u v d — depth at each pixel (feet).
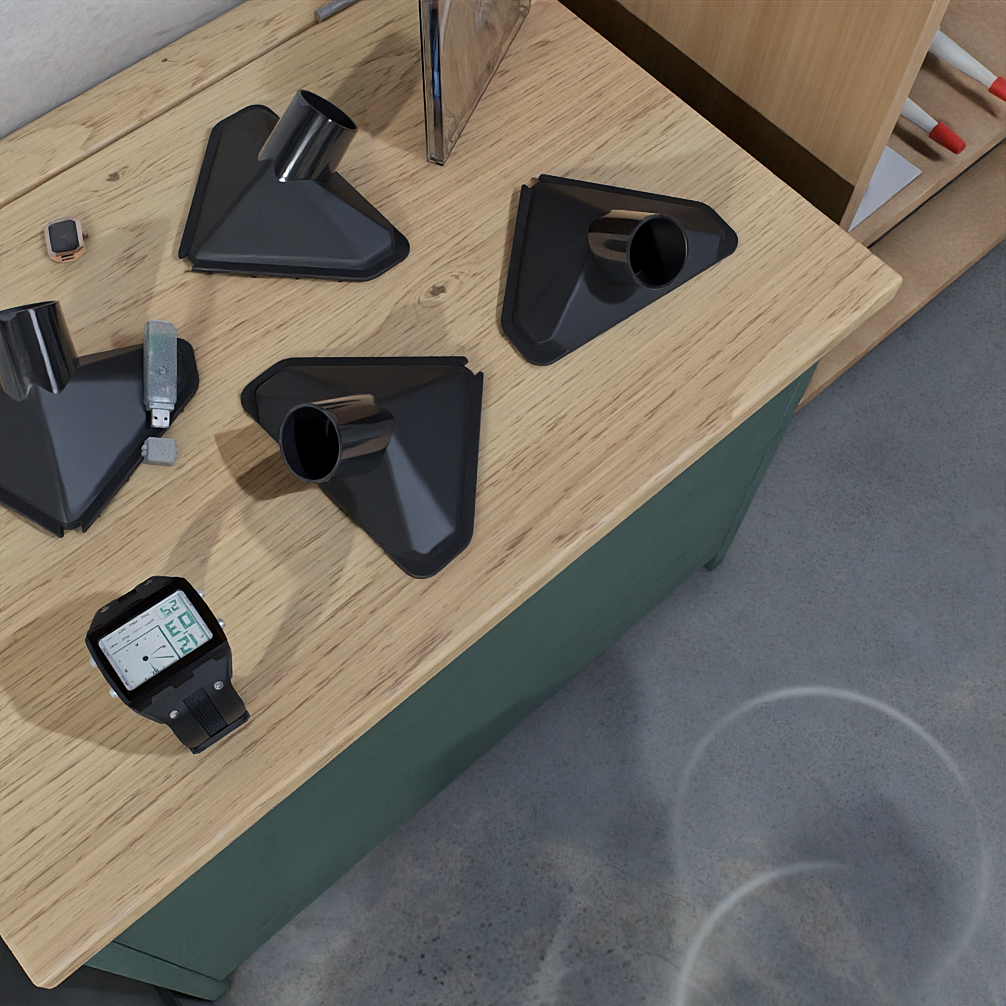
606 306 2.150
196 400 2.092
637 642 3.513
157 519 1.991
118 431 2.007
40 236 2.239
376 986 3.089
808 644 3.521
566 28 2.501
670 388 2.123
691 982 3.109
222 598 1.932
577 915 3.176
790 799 3.322
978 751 3.392
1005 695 3.465
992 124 3.115
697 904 3.194
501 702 2.866
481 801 3.301
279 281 2.206
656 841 3.264
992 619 3.567
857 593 3.595
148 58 2.440
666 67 2.696
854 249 2.265
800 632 3.537
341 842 2.750
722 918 3.180
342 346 2.147
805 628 3.543
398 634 1.912
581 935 3.154
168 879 1.745
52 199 2.277
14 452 1.965
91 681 1.867
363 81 2.425
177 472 2.030
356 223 2.192
